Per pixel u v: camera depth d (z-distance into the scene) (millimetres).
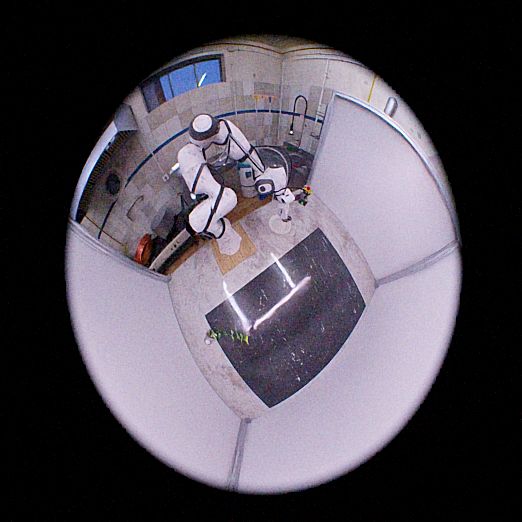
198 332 552
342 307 603
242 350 533
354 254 736
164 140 405
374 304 527
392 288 397
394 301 317
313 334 559
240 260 698
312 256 721
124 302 175
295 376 470
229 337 556
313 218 833
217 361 499
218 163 1205
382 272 556
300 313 605
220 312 603
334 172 606
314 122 650
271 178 418
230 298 632
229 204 408
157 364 207
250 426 262
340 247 752
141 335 209
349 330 544
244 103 562
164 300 526
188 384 292
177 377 265
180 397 183
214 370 473
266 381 463
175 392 183
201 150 236
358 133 203
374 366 190
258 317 600
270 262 706
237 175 1704
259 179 431
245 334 566
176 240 1252
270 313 607
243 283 663
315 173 784
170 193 1054
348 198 634
